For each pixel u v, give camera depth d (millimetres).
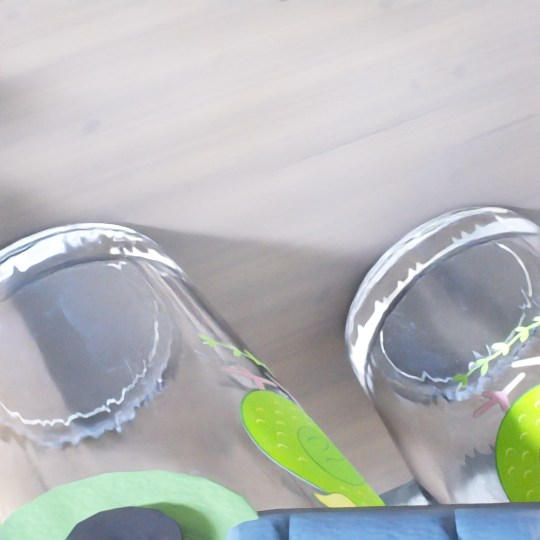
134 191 342
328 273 384
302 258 377
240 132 345
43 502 79
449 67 360
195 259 362
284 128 350
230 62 333
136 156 337
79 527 76
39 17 306
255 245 368
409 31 349
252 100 341
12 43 307
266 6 328
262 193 359
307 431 292
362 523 75
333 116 354
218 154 346
